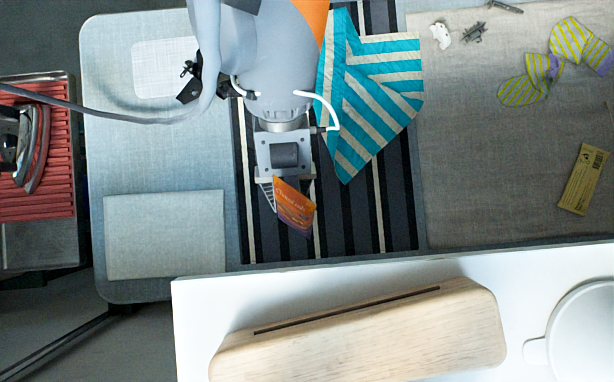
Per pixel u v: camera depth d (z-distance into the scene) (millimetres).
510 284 317
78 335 699
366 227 816
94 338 747
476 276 318
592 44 826
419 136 823
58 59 1749
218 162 824
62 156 861
